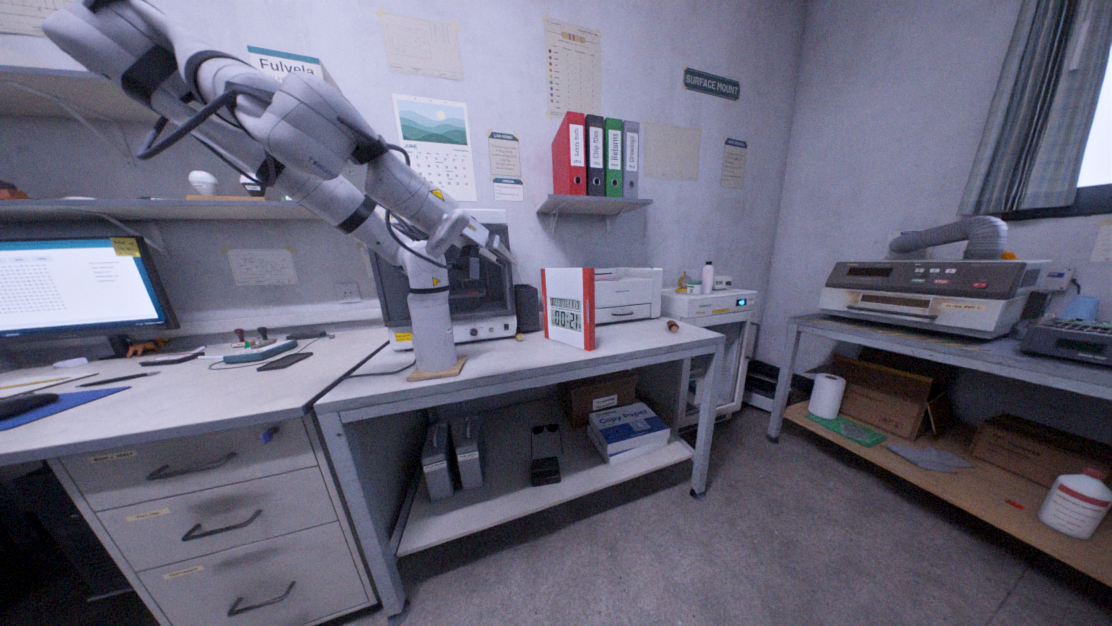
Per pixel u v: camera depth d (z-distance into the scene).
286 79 0.238
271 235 0.976
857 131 1.380
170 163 0.846
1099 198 0.806
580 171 1.019
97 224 0.821
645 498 1.038
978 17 0.976
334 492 0.589
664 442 1.050
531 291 0.935
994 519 0.705
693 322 1.153
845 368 1.198
